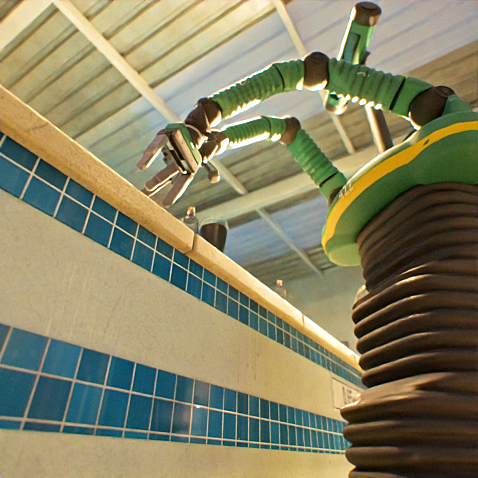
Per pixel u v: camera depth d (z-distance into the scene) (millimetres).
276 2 2476
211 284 773
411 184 810
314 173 1158
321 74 892
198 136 813
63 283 475
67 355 449
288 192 3827
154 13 2622
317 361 1182
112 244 564
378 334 705
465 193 762
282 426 863
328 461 1043
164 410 560
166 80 3085
